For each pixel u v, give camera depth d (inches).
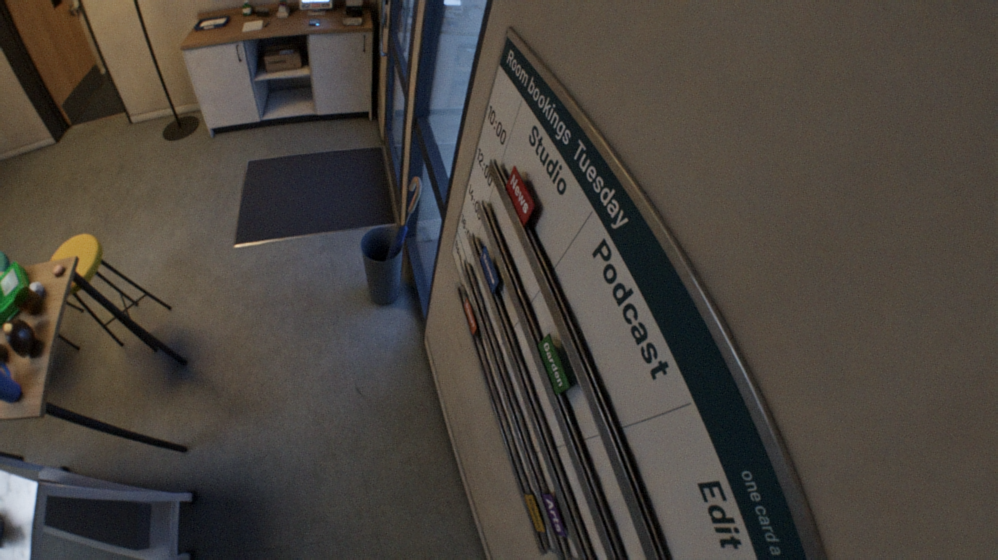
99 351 54.93
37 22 54.53
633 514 14.78
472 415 49.13
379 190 101.02
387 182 103.72
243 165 94.80
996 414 3.09
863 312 6.66
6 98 54.79
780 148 8.46
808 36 6.64
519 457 32.23
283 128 107.54
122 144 87.38
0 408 17.95
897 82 4.83
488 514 50.48
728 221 10.75
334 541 52.17
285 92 112.03
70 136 82.75
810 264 8.12
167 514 39.37
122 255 68.57
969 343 3.93
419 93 55.43
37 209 64.73
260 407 61.95
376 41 112.07
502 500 41.60
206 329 66.80
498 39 24.74
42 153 75.05
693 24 10.13
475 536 58.67
